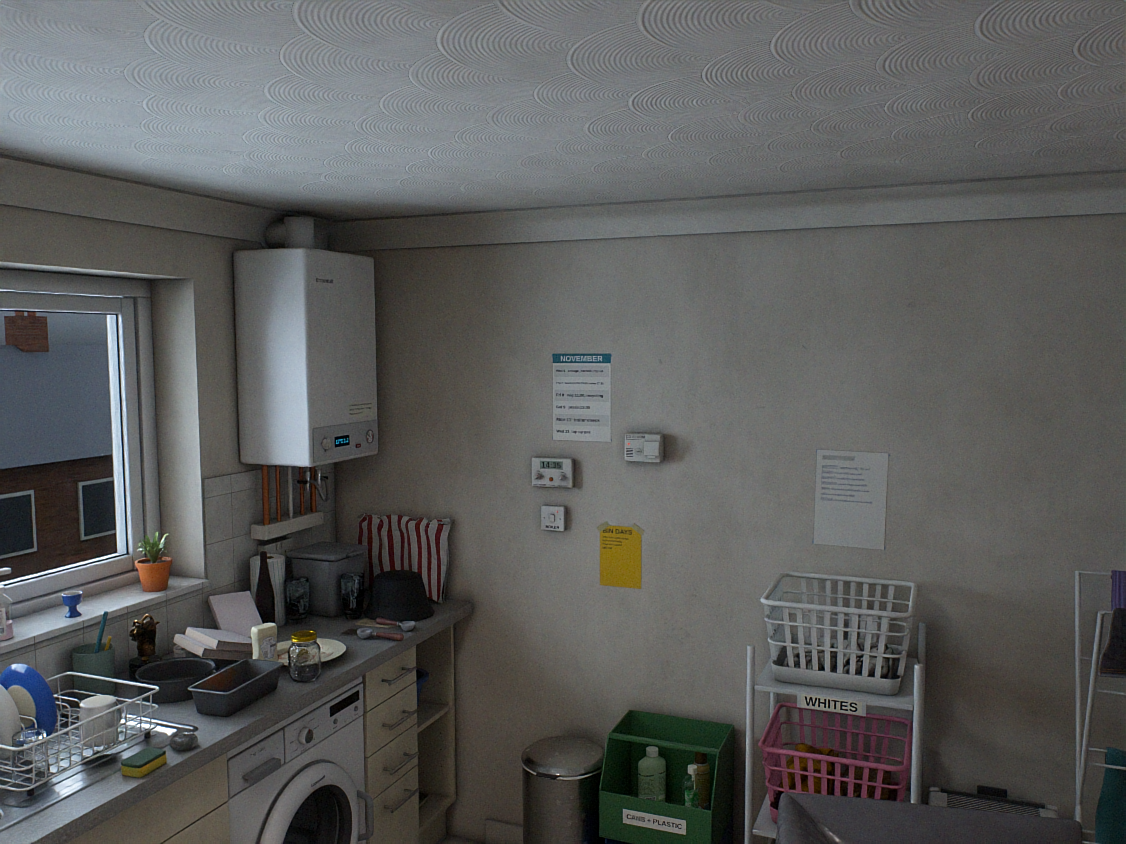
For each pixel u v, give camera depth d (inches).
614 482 127.00
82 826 74.75
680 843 113.64
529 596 133.20
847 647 109.46
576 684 131.59
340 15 51.45
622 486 126.62
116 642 106.55
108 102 69.50
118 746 87.90
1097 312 104.11
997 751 111.74
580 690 131.44
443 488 136.96
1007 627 110.20
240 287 122.07
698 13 51.41
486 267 131.46
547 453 130.33
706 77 63.75
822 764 103.36
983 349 108.71
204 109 71.69
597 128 78.64
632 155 89.94
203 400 118.37
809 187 108.87
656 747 123.40
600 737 130.89
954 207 108.06
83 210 100.74
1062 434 106.39
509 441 132.36
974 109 72.86
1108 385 104.29
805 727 120.06
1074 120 76.63
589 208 121.84
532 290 129.15
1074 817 98.48
